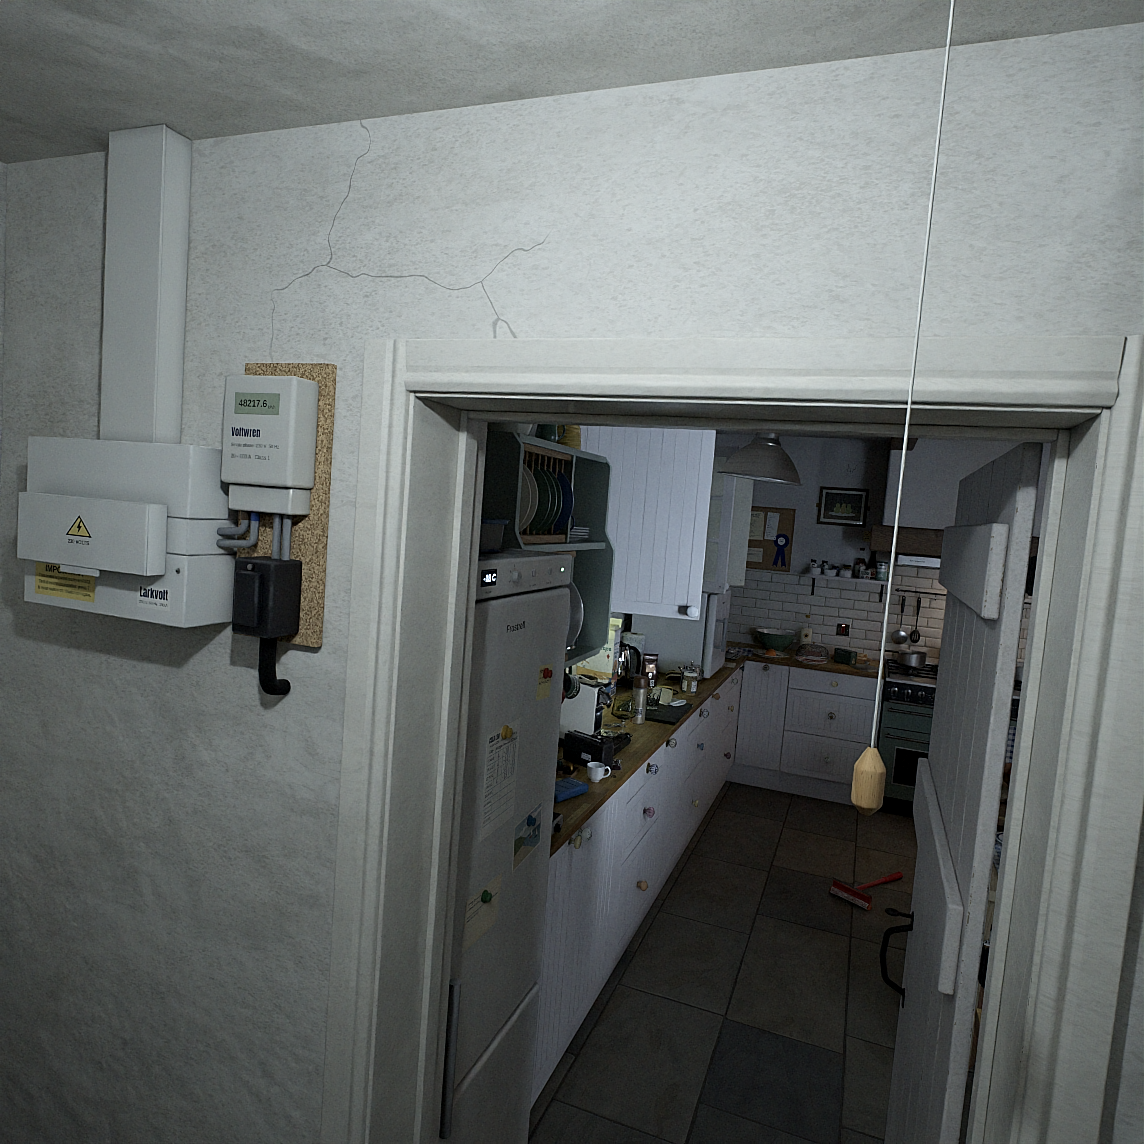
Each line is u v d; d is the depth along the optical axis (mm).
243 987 1126
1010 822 865
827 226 798
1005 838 882
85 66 913
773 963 3241
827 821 4857
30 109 1034
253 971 1118
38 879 1274
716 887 3871
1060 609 794
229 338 1084
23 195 1217
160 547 1011
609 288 884
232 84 928
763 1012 2911
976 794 991
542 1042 2243
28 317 1226
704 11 728
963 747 1149
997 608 959
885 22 723
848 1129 2379
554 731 1803
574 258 898
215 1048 1151
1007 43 734
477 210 939
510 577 1509
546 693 1732
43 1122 1295
